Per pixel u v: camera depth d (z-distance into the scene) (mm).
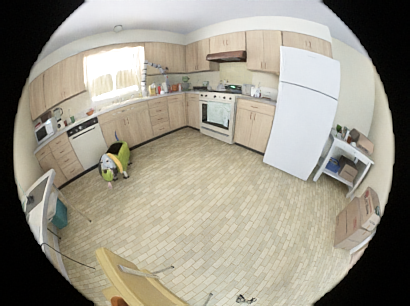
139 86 2049
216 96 1821
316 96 766
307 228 684
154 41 1508
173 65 2103
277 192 1169
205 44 1723
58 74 457
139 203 1080
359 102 480
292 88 937
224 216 991
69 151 989
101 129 1384
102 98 1623
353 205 365
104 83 1450
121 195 1135
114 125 1529
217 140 2285
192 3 662
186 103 2449
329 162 1026
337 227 463
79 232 534
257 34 1062
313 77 691
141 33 1222
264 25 882
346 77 522
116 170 1153
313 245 493
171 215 997
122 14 491
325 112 752
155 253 650
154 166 1629
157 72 1935
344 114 836
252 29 1046
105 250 127
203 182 1380
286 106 1084
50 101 532
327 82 587
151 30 1306
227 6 714
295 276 307
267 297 227
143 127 1961
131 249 629
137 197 1145
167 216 984
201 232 857
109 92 1622
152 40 1467
